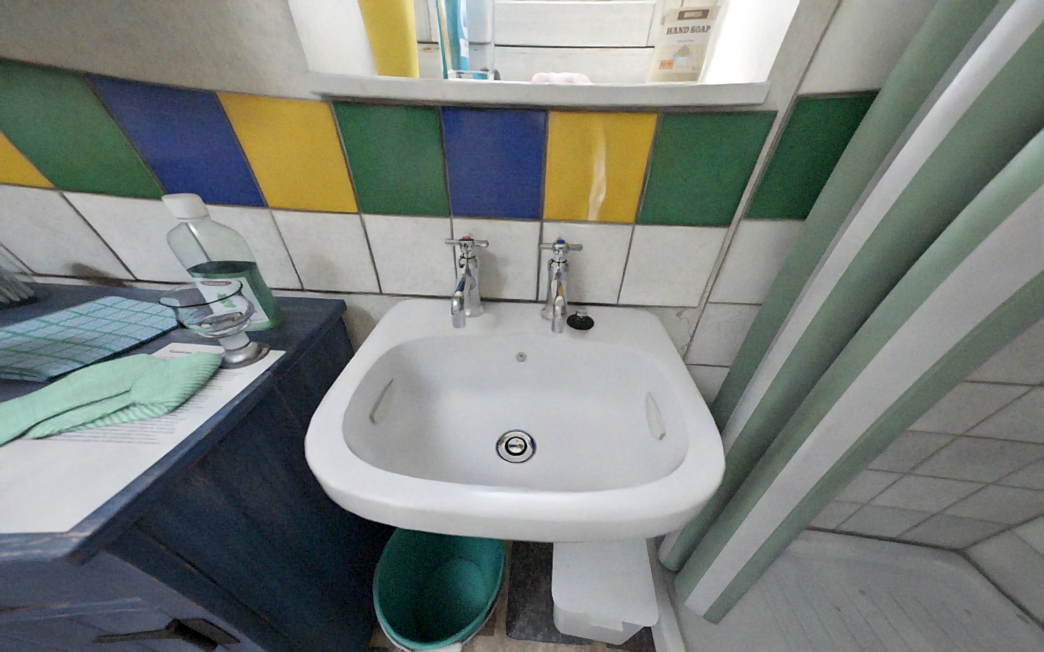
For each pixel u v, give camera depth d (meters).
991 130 0.322
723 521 0.644
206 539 0.414
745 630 0.878
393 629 0.690
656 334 0.555
